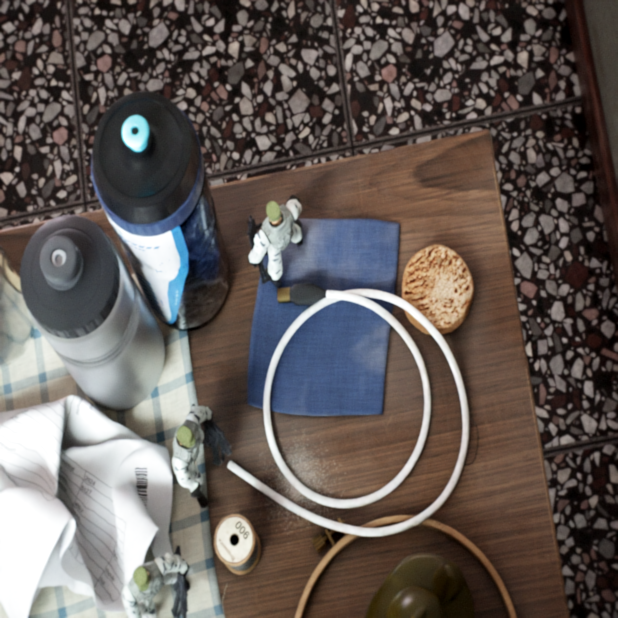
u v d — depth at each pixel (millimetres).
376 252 1049
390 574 959
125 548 976
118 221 845
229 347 1044
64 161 1915
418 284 1030
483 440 1012
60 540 987
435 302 1026
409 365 1030
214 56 1935
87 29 1960
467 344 1030
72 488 1013
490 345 1029
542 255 1829
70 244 846
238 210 1069
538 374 1792
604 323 1801
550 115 1875
